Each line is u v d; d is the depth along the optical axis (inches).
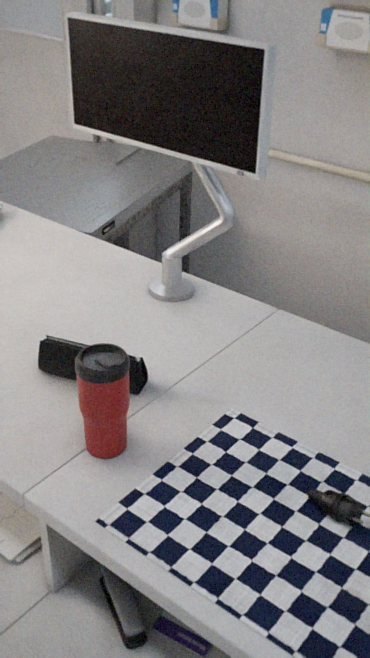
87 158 122.91
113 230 103.64
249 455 44.97
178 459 44.54
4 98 149.89
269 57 45.83
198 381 51.67
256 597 36.00
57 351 50.97
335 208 116.35
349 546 38.89
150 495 41.88
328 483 42.95
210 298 62.09
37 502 41.32
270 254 128.67
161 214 141.98
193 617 35.17
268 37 111.60
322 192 116.69
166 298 61.44
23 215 76.83
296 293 128.51
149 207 113.71
